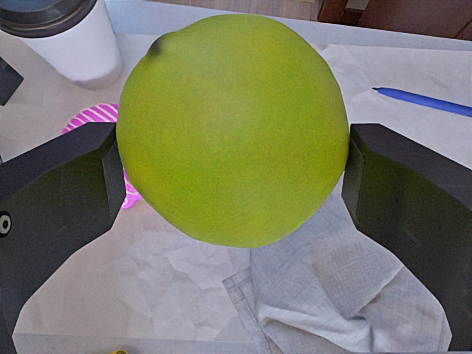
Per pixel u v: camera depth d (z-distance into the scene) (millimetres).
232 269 402
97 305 393
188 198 106
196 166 100
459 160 430
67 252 109
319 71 110
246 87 98
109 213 120
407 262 107
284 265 374
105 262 401
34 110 431
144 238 407
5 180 93
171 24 455
